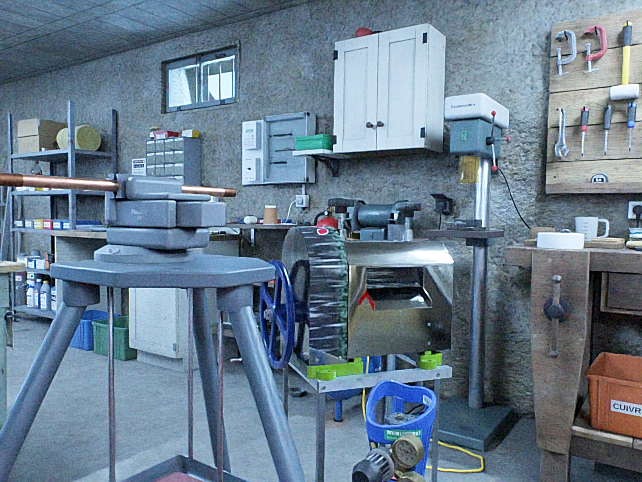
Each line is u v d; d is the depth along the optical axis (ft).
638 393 5.905
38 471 6.520
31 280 16.127
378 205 9.111
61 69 15.717
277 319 4.364
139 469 6.606
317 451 4.058
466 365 9.000
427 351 4.459
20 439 2.236
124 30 12.324
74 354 11.884
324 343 4.101
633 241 6.180
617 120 7.444
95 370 10.706
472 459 7.000
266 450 7.184
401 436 3.025
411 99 8.541
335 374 4.078
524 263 6.338
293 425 8.048
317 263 4.061
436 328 4.472
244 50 11.596
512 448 7.349
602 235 7.756
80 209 15.465
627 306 5.779
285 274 4.227
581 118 7.551
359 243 4.360
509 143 8.485
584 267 5.815
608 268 5.834
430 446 7.378
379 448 3.106
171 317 10.443
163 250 2.437
